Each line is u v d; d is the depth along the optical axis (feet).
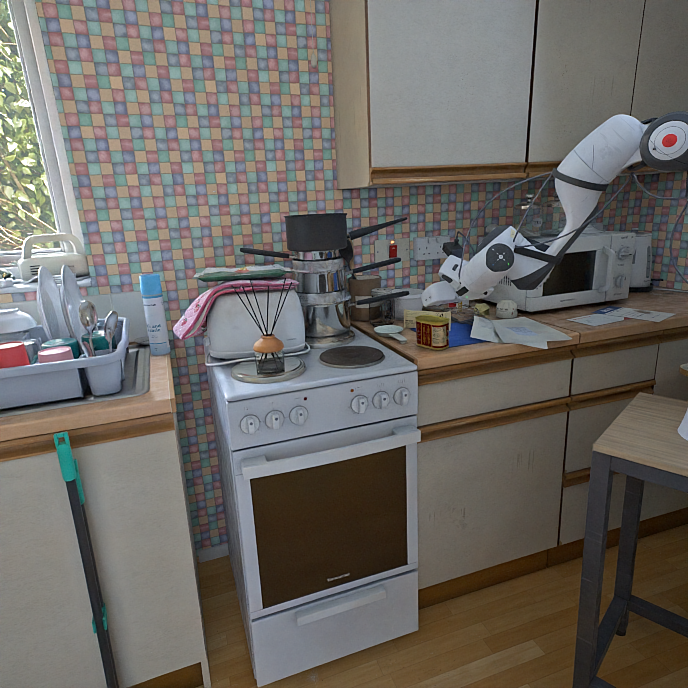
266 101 5.391
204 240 5.520
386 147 4.906
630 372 5.545
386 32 4.645
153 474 4.017
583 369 5.304
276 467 3.944
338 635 4.791
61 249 5.828
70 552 3.949
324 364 4.507
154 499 4.071
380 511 4.610
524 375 5.058
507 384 5.013
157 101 5.056
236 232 5.613
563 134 5.544
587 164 3.601
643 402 4.376
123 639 4.282
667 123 3.170
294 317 4.665
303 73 5.448
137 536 4.100
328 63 5.510
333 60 5.452
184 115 5.164
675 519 6.686
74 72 4.779
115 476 3.920
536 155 5.495
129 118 5.011
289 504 4.268
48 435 3.656
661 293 6.705
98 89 4.871
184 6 4.944
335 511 4.443
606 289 5.968
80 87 4.821
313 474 4.275
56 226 5.762
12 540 3.783
